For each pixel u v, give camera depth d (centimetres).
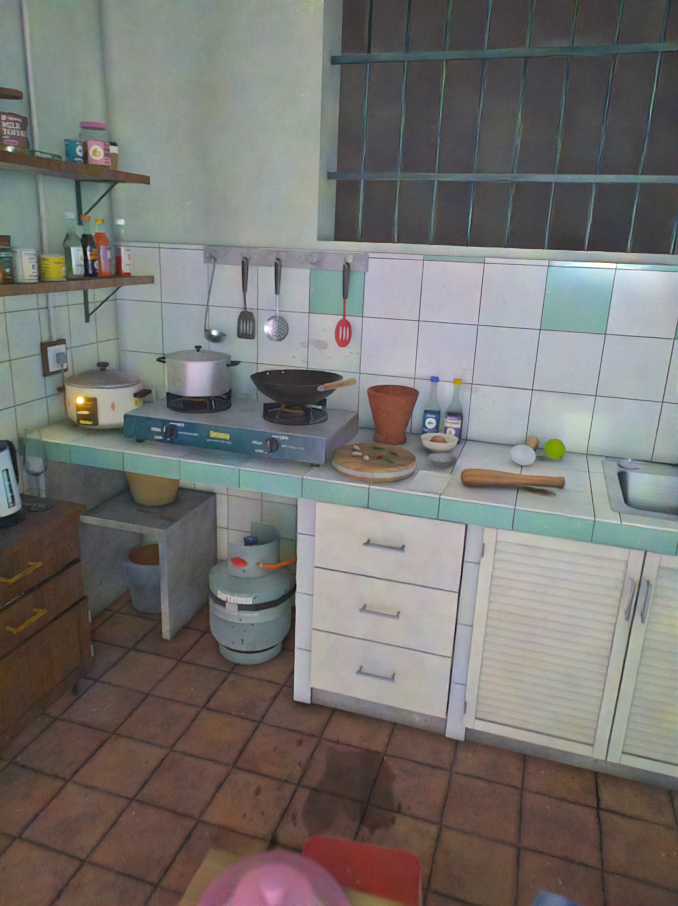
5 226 209.5
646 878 166.4
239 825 176.6
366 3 419.9
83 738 204.7
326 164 237.3
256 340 253.6
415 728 214.3
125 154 250.4
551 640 189.9
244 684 232.1
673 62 381.2
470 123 420.6
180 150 243.6
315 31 219.1
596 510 180.2
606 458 227.4
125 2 235.1
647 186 401.3
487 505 182.8
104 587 273.4
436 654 201.9
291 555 275.7
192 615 271.6
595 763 199.0
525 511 180.0
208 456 211.7
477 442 237.8
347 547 200.5
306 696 222.4
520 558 185.9
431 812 183.0
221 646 246.9
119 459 215.4
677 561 172.8
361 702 218.2
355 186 451.8
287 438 204.2
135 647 250.4
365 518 196.1
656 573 175.2
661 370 214.5
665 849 174.7
